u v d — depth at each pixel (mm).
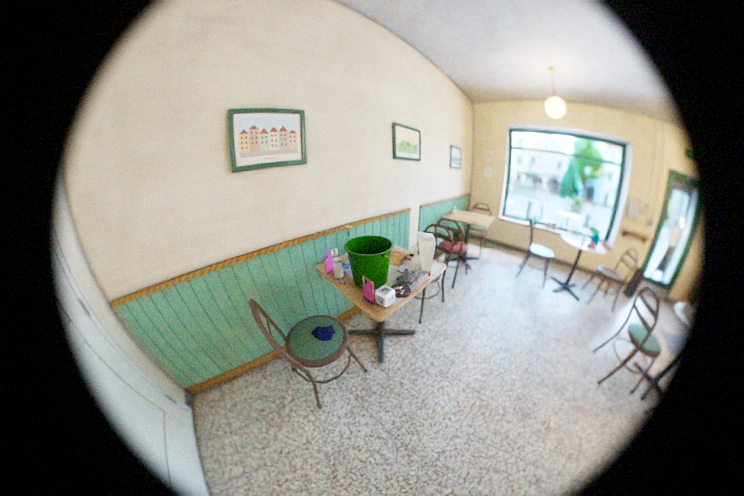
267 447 479
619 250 1295
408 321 1577
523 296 1685
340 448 565
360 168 1315
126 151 262
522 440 426
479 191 3142
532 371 846
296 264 1129
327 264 1055
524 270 2202
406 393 919
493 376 920
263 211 903
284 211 997
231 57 461
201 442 322
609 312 982
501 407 683
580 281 1670
